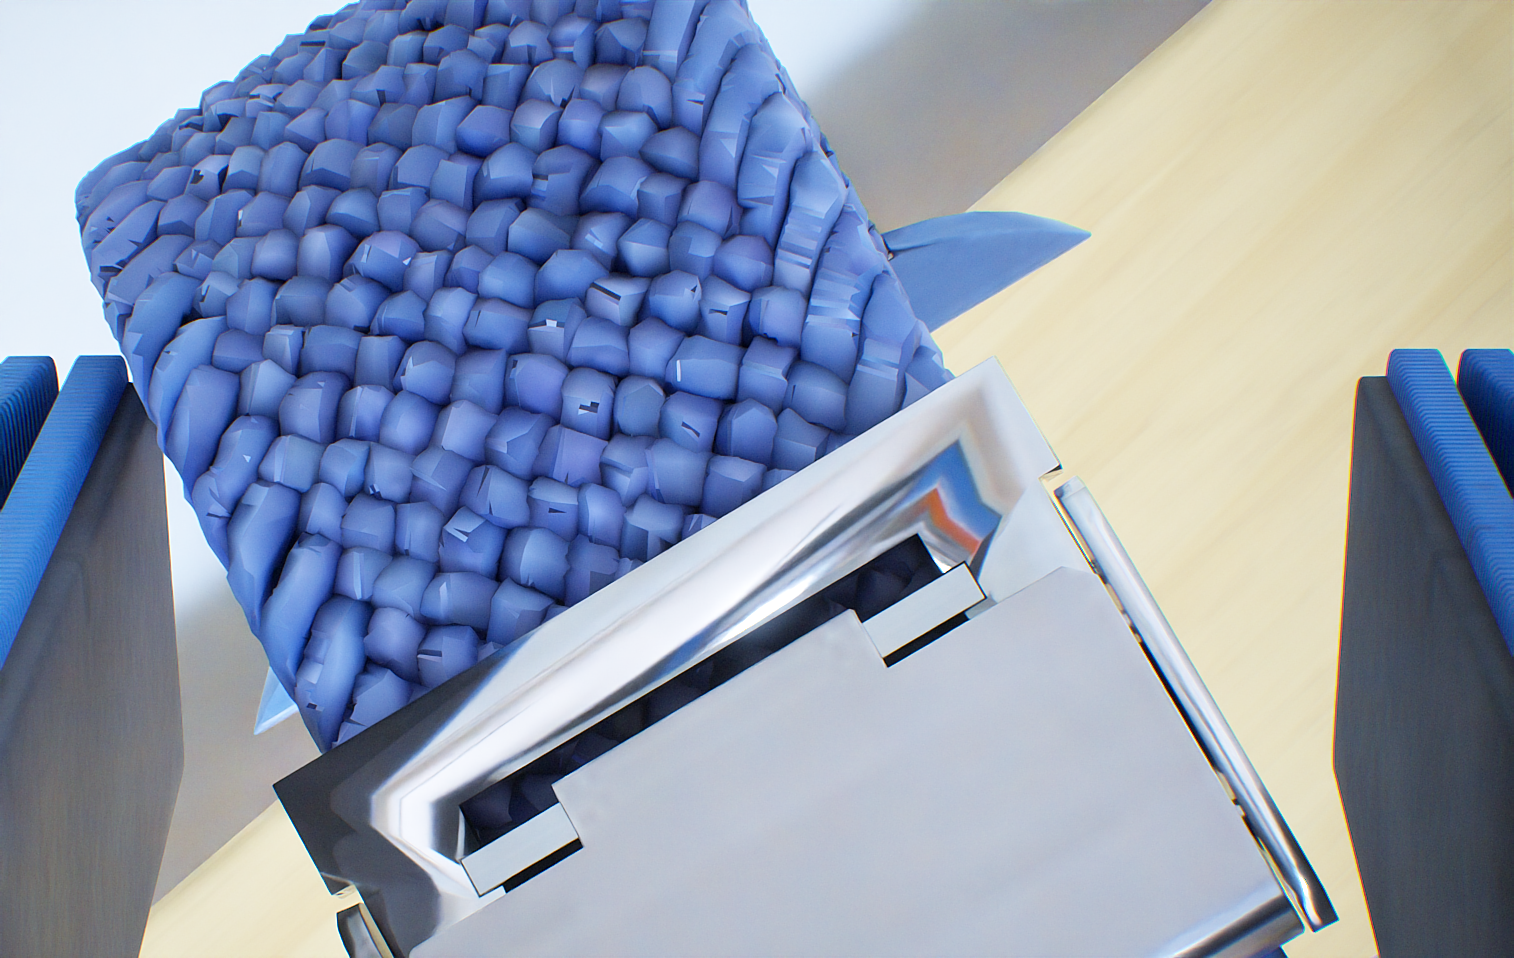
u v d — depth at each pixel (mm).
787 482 109
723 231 114
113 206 127
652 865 107
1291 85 426
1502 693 104
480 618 112
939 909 106
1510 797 101
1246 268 417
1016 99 507
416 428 114
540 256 116
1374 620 124
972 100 496
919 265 154
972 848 106
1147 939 106
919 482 108
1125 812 106
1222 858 105
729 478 110
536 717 109
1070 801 106
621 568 111
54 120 337
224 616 440
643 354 112
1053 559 107
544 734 109
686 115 116
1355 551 128
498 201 118
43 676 109
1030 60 501
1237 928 106
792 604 108
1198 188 421
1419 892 115
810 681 107
